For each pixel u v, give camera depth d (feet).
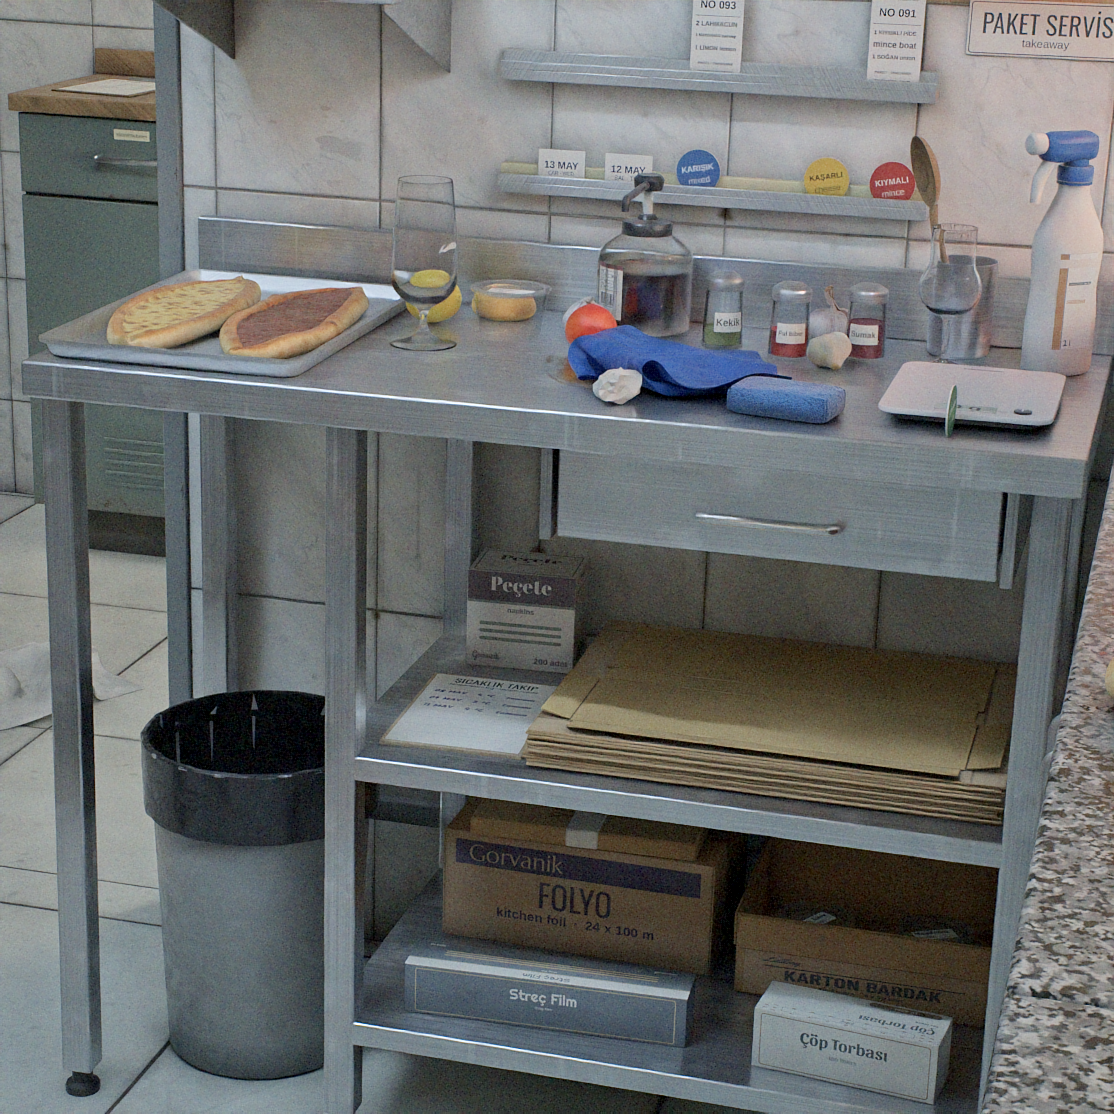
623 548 9.782
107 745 12.687
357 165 9.606
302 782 9.023
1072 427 7.925
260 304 8.986
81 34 15.965
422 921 9.715
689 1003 8.806
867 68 8.911
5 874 11.173
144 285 15.002
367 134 9.558
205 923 9.257
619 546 9.784
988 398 8.027
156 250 14.913
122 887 11.072
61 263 15.107
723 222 9.288
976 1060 8.791
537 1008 8.881
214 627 10.149
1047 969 3.731
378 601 10.141
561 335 9.056
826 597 9.616
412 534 10.010
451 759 8.589
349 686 8.503
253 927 9.219
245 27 9.562
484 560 9.523
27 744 12.680
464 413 8.030
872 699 8.879
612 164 9.260
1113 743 4.637
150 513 15.455
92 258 15.042
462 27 9.334
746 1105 8.575
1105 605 5.435
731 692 8.904
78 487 8.601
